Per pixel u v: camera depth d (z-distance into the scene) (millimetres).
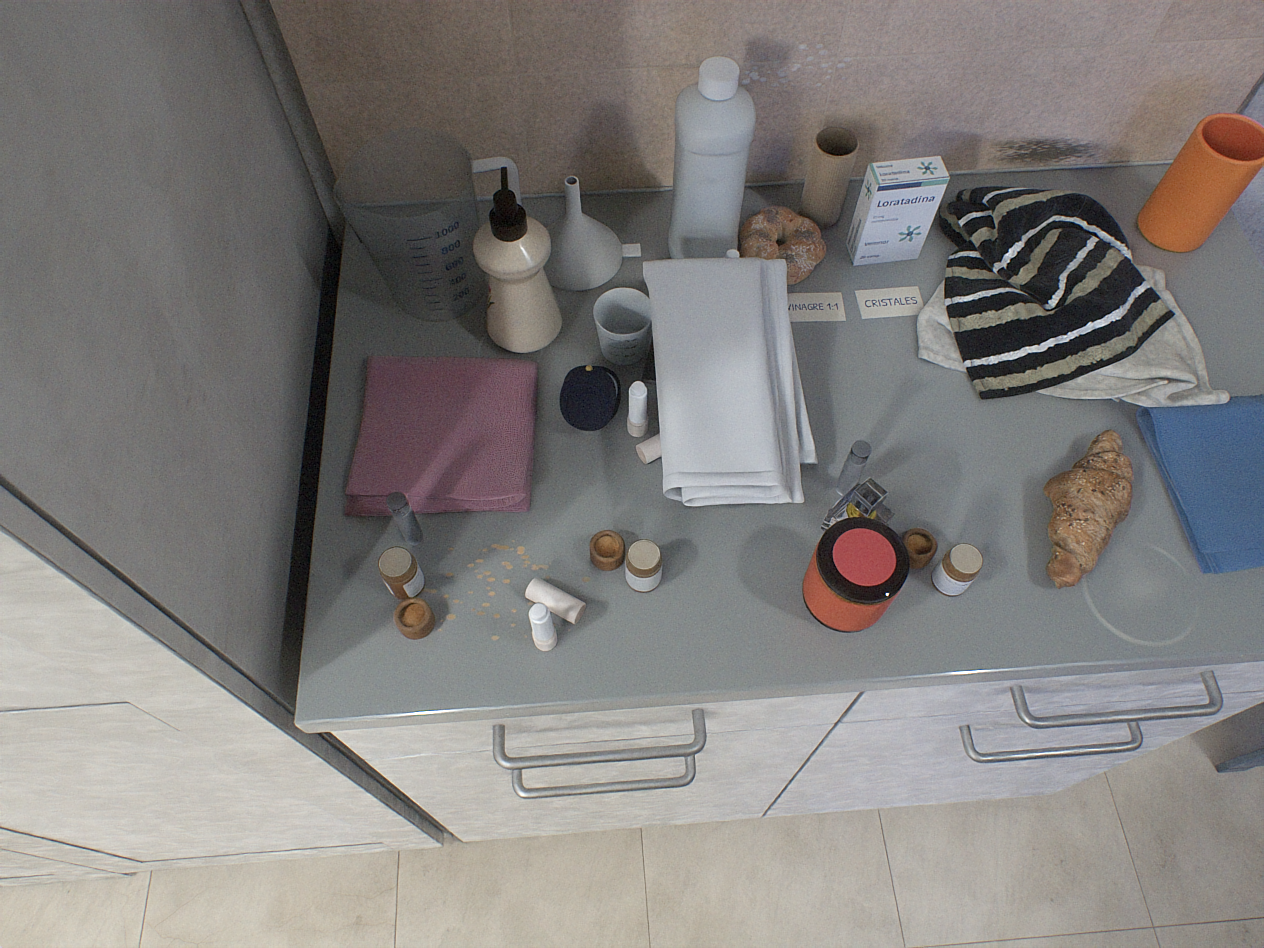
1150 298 895
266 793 1007
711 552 790
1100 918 1466
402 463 820
